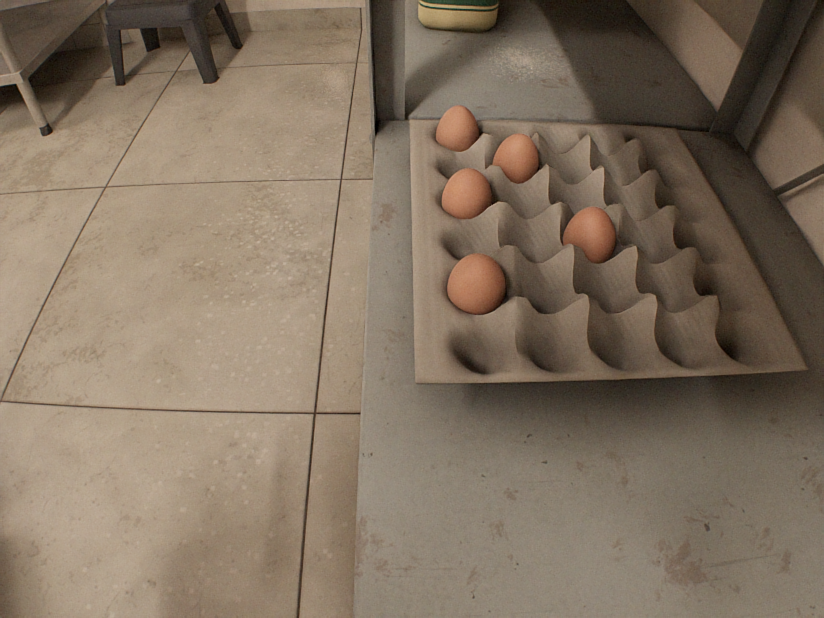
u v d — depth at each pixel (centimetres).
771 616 25.4
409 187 49.2
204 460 85.4
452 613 26.6
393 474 31.8
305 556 76.0
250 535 77.7
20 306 105.7
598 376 33.0
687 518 29.7
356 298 108.3
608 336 36.8
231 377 95.9
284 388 94.7
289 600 71.7
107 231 120.9
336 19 190.6
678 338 36.9
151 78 170.6
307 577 73.9
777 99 51.3
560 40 71.4
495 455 32.6
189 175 134.5
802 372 36.3
